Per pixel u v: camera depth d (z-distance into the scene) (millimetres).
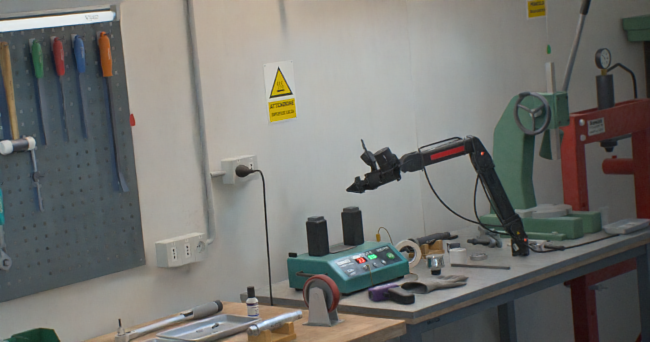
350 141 5529
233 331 4494
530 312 6356
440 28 5898
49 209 4532
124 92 4736
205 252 4938
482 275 5016
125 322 4770
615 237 5473
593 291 6077
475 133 6069
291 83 5294
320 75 5408
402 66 5736
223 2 5059
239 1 5113
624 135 6177
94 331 4681
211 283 5036
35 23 3995
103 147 4678
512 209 5267
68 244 4604
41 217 4511
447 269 5175
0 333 4431
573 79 6561
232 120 5096
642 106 6295
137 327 4737
